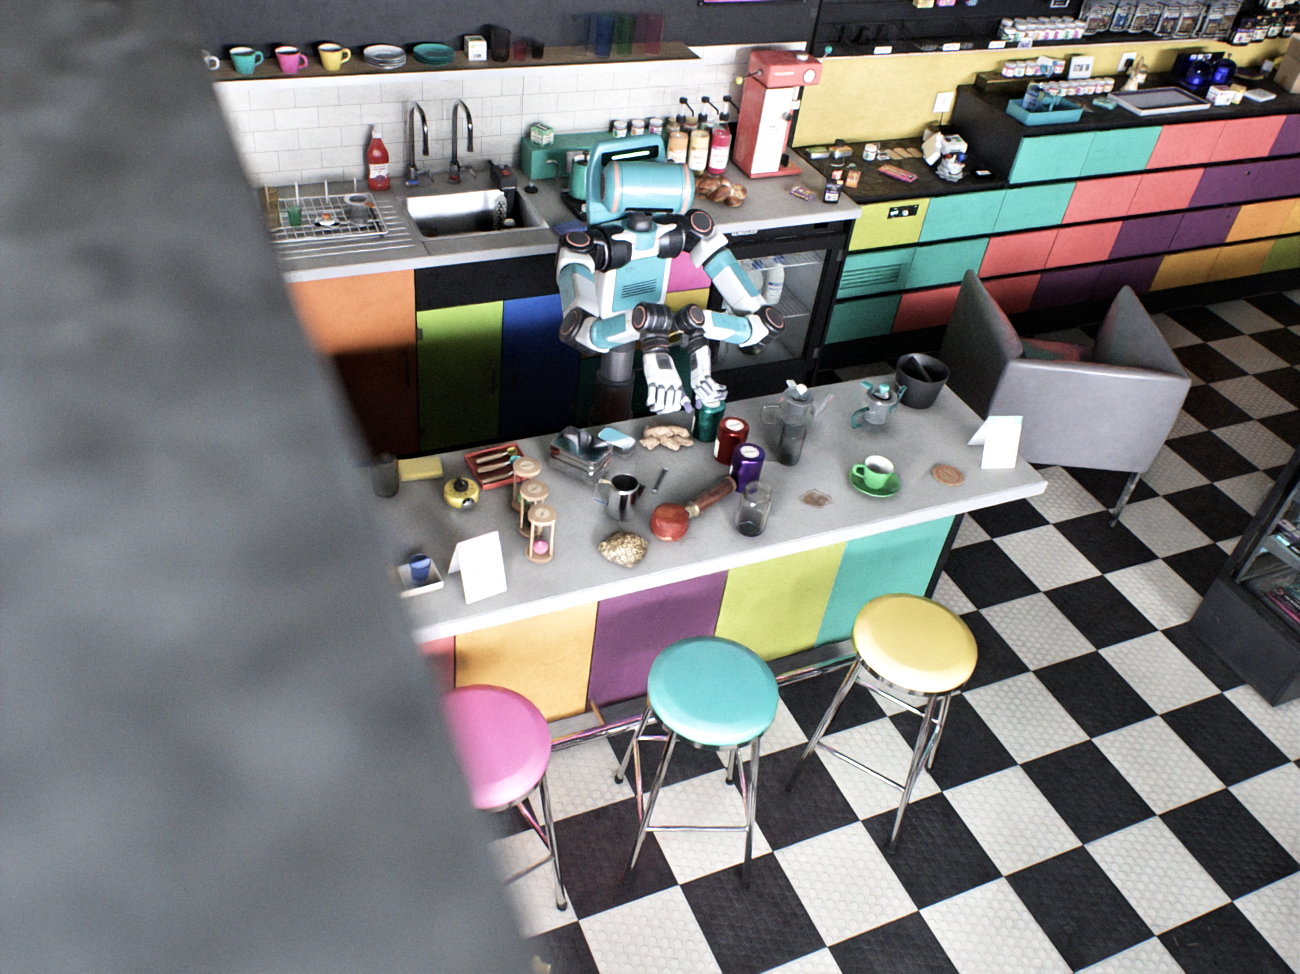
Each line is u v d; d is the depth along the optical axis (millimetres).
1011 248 4996
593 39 4096
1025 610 4006
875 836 3212
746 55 4386
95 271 420
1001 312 4240
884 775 3381
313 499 334
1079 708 3672
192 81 567
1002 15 4770
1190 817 3379
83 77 557
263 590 304
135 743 263
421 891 241
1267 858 3293
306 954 228
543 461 2914
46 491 325
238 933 230
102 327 392
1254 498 4678
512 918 239
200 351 387
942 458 3107
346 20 3703
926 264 4840
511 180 4057
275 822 251
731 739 2629
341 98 3851
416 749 269
